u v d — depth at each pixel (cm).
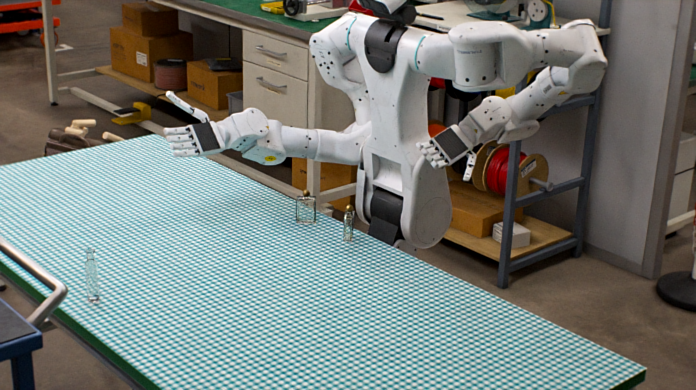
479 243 403.1
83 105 593.8
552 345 205.7
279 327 209.3
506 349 203.7
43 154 469.5
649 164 389.2
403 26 249.2
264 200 273.3
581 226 412.2
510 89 380.1
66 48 718.6
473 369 196.2
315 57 272.2
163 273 230.9
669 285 386.3
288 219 261.8
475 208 414.2
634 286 394.4
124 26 591.4
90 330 205.9
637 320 368.8
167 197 273.3
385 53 250.0
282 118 429.3
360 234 254.3
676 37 369.0
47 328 312.0
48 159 298.0
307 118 417.2
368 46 254.3
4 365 328.2
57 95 590.5
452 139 258.0
